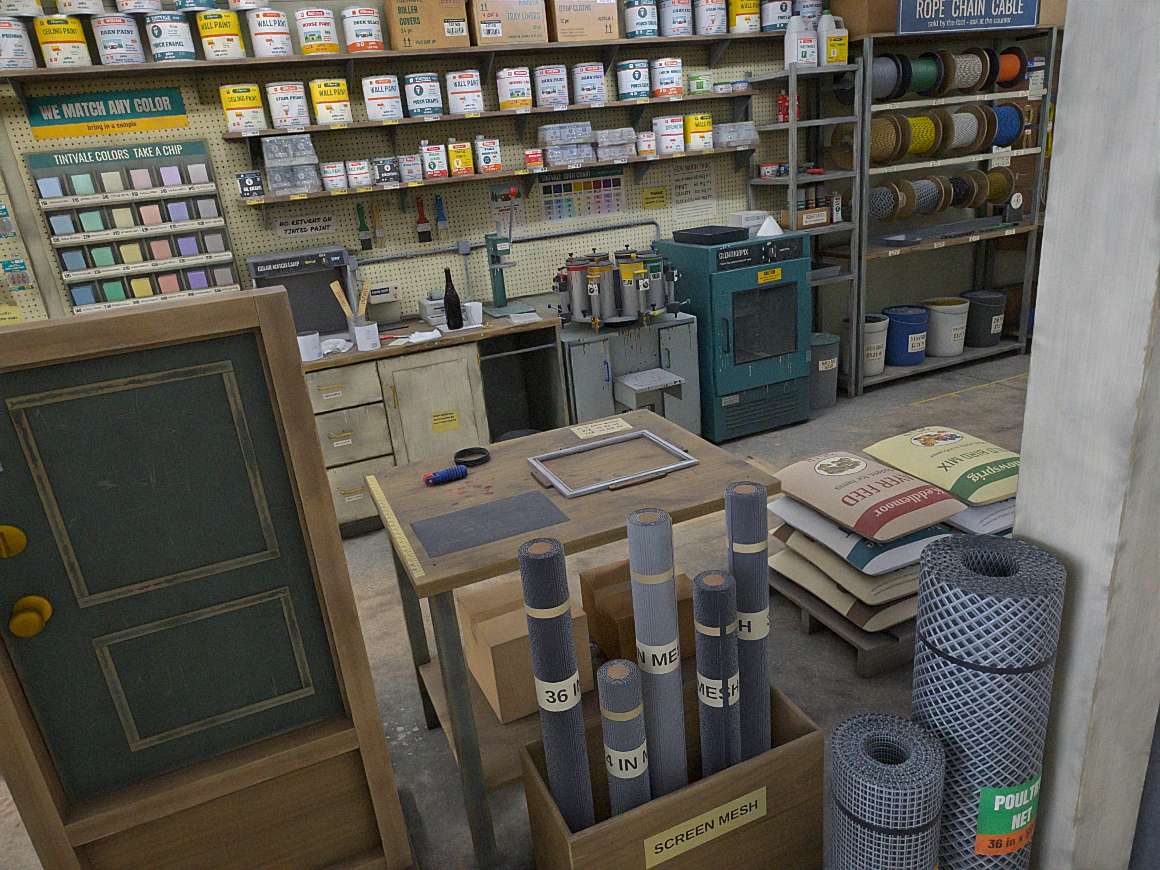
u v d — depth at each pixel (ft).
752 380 14.605
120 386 4.776
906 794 4.343
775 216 16.394
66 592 4.994
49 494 4.787
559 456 7.358
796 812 5.854
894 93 15.458
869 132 14.986
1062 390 4.425
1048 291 4.372
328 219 13.003
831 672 8.433
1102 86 3.875
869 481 8.605
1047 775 5.114
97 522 4.952
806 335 14.810
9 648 4.954
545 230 14.522
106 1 11.103
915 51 16.671
